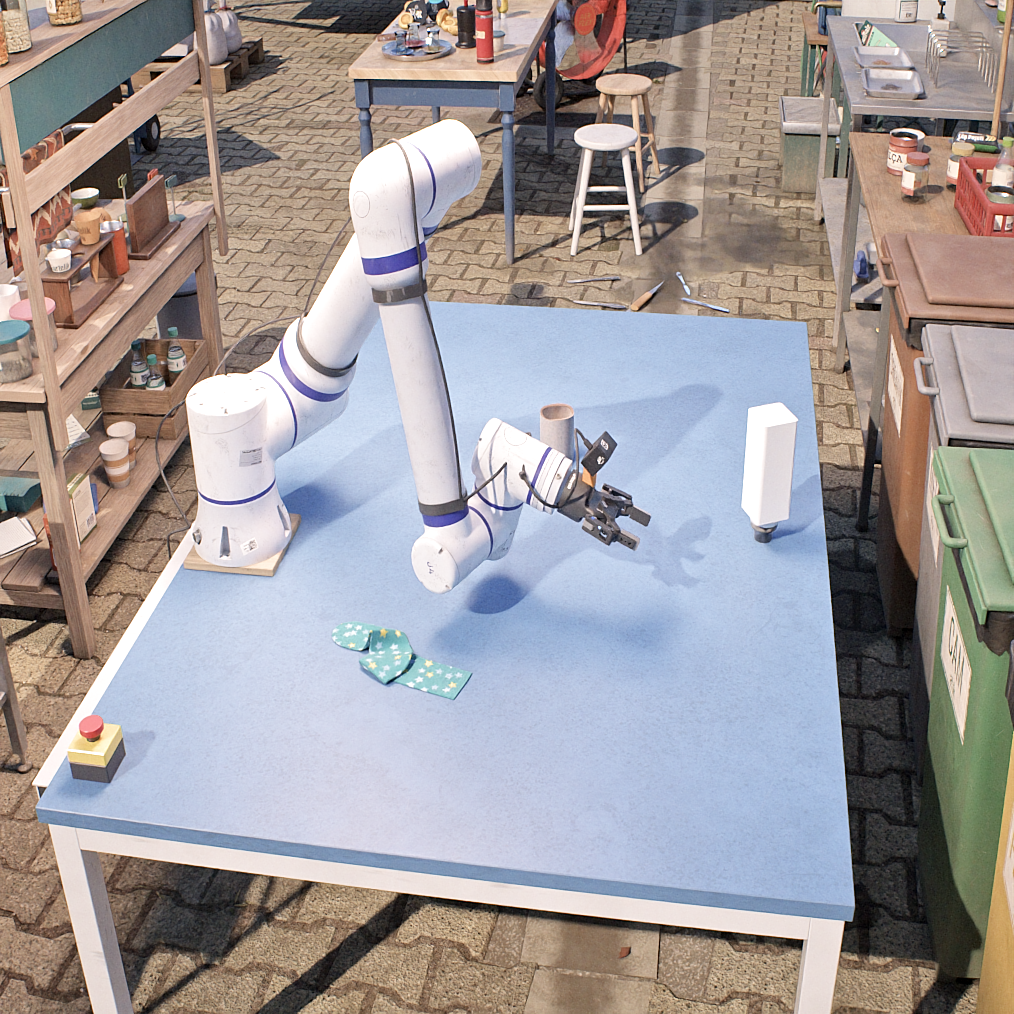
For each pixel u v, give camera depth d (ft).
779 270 18.934
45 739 10.973
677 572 8.340
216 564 8.413
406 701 7.371
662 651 7.688
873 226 12.549
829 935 6.240
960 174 12.749
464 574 7.653
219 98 27.206
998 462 8.139
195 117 26.101
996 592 7.135
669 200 21.485
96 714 7.323
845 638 11.865
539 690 7.425
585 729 7.148
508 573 8.371
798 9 33.159
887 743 10.721
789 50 29.654
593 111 25.759
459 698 7.383
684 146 23.846
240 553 8.360
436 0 20.062
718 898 6.207
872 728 10.900
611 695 7.375
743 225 20.443
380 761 6.974
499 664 7.623
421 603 8.127
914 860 9.684
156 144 24.304
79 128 11.342
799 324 11.353
